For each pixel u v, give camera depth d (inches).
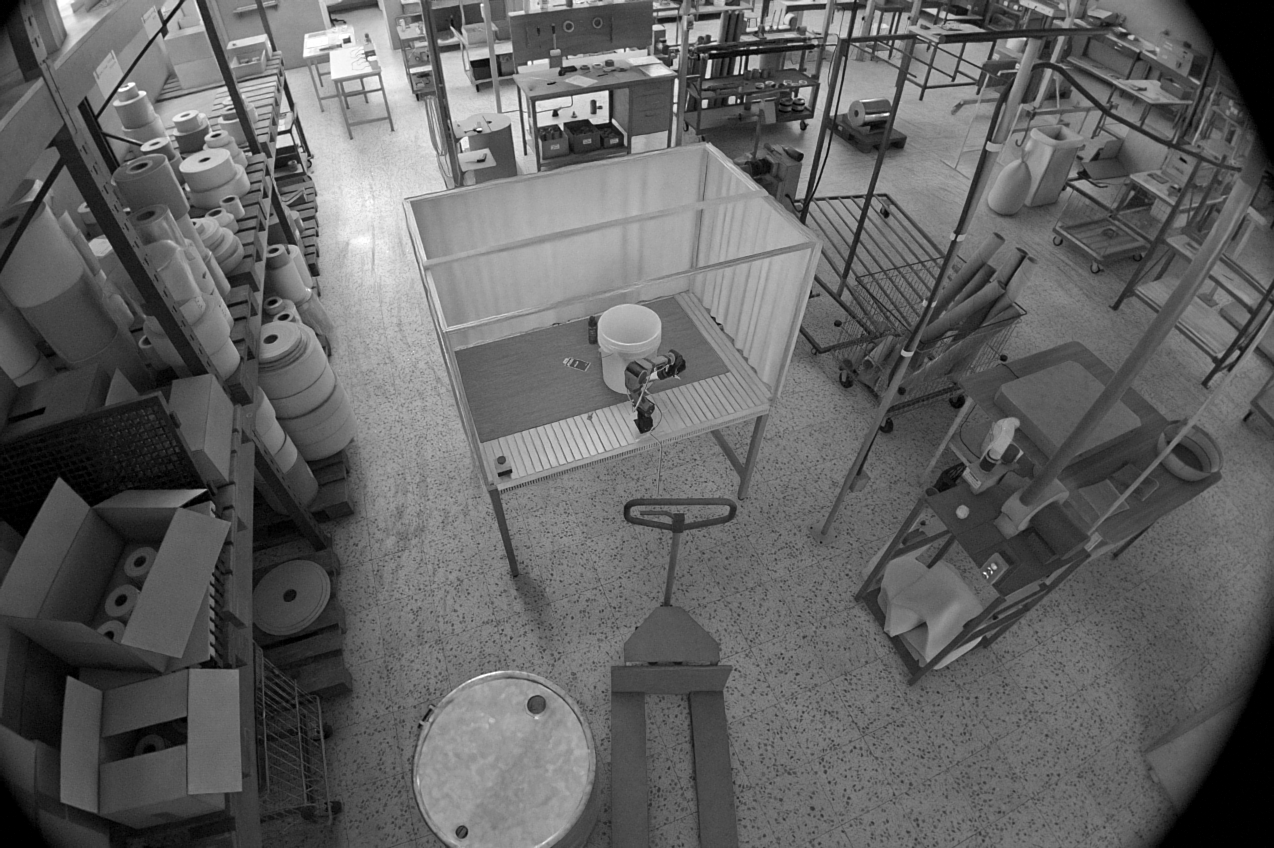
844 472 152.04
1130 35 333.45
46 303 82.77
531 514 145.48
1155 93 263.17
